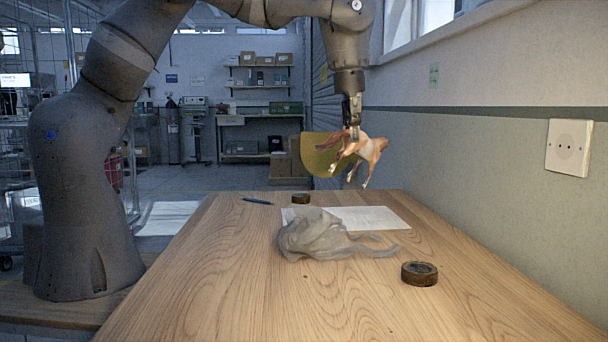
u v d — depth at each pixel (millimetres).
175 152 6965
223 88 7050
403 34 1677
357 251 821
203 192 4770
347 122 976
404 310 584
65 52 6800
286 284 671
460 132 975
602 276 548
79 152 801
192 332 530
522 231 729
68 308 809
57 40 6759
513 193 756
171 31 894
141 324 551
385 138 1018
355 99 865
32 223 907
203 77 6993
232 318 565
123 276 895
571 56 600
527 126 710
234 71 7007
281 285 668
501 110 793
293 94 7134
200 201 4319
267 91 7100
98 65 819
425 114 1210
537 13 678
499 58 798
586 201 575
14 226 2479
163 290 652
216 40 6898
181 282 681
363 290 648
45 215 850
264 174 5998
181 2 859
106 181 874
